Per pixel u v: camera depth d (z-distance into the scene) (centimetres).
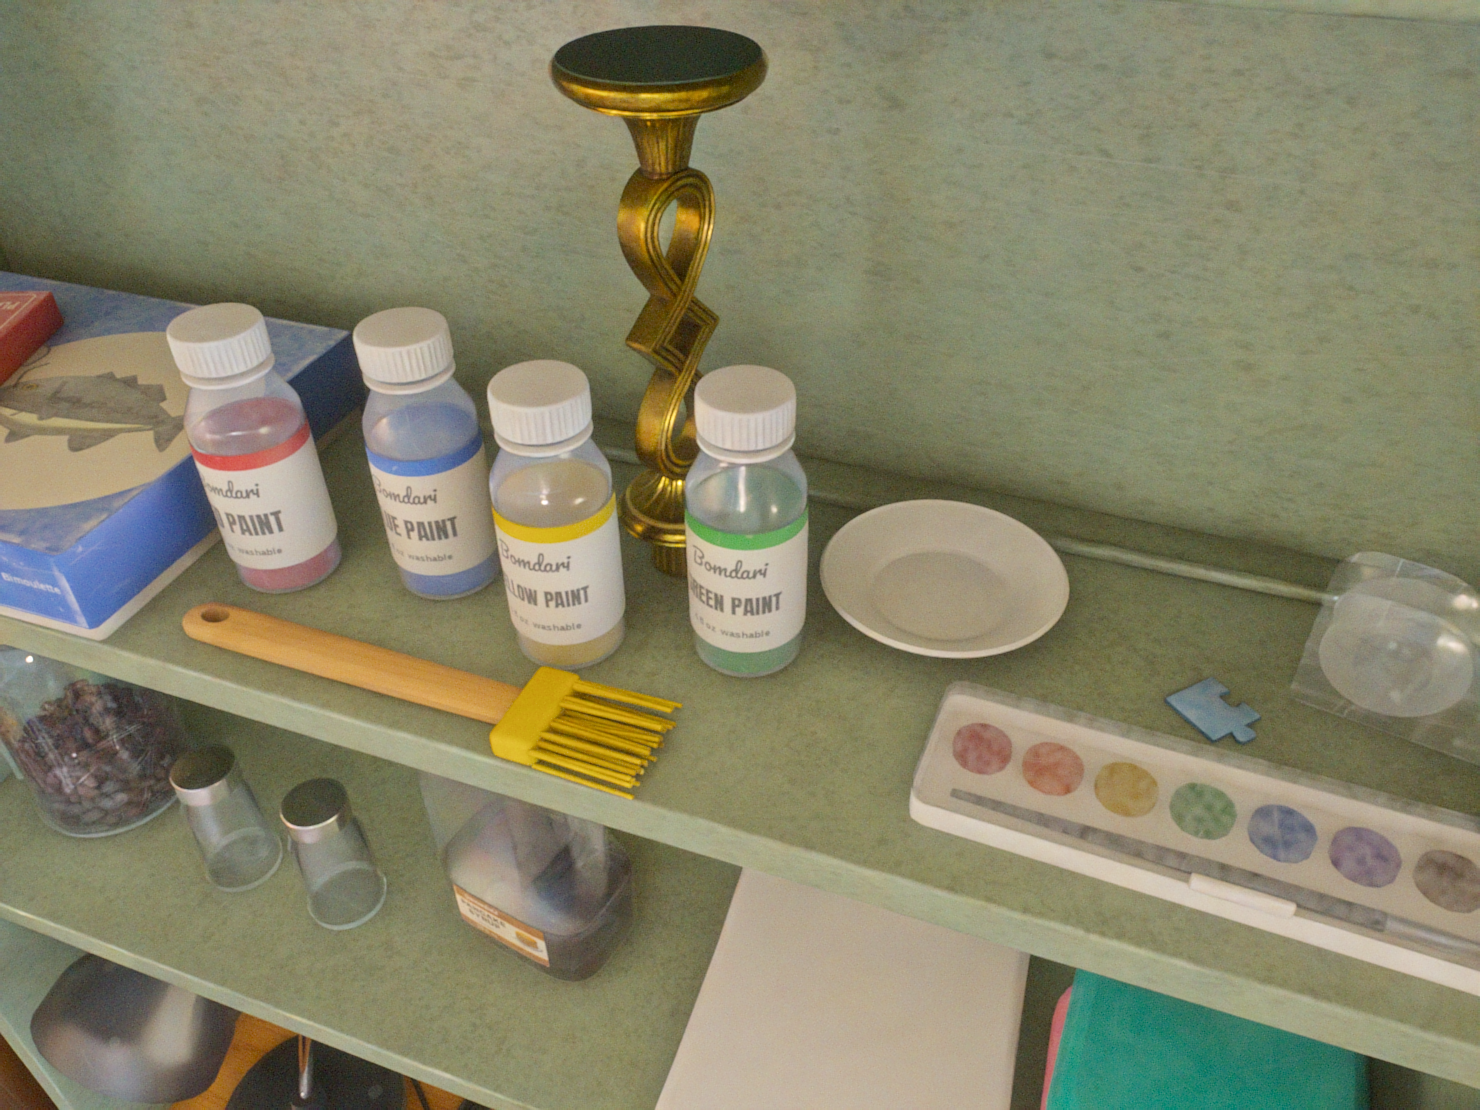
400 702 43.9
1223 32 40.1
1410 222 41.6
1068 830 38.1
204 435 45.8
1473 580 48.7
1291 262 43.8
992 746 41.1
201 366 42.6
